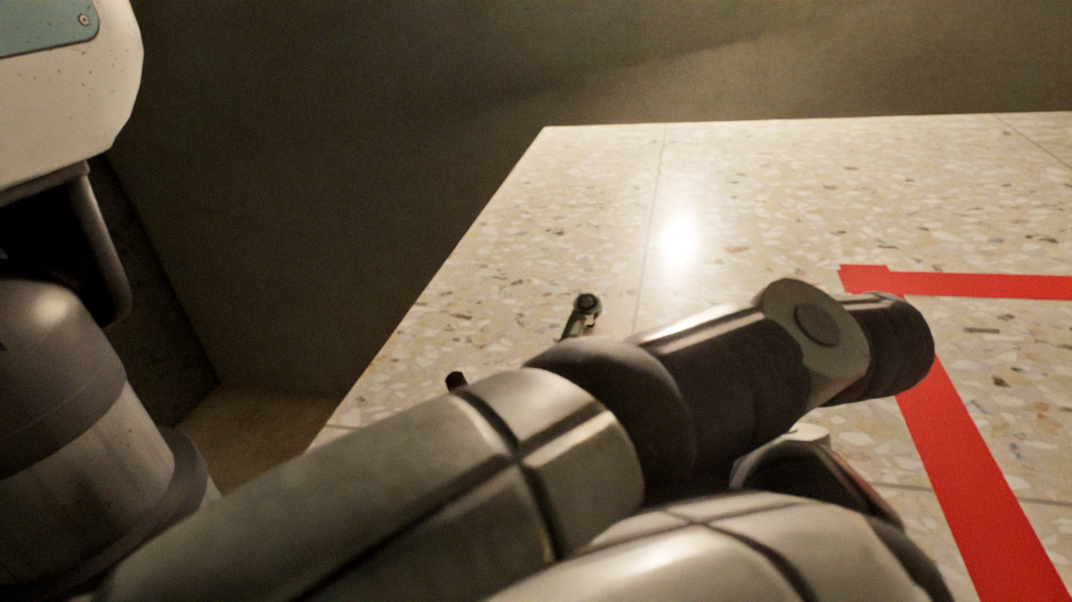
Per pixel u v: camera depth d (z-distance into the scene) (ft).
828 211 1.672
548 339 1.273
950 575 0.751
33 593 0.905
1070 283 1.263
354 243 4.223
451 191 3.795
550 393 0.171
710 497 0.169
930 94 2.853
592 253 1.592
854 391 0.266
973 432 0.944
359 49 3.425
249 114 3.846
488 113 3.447
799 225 1.616
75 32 0.768
